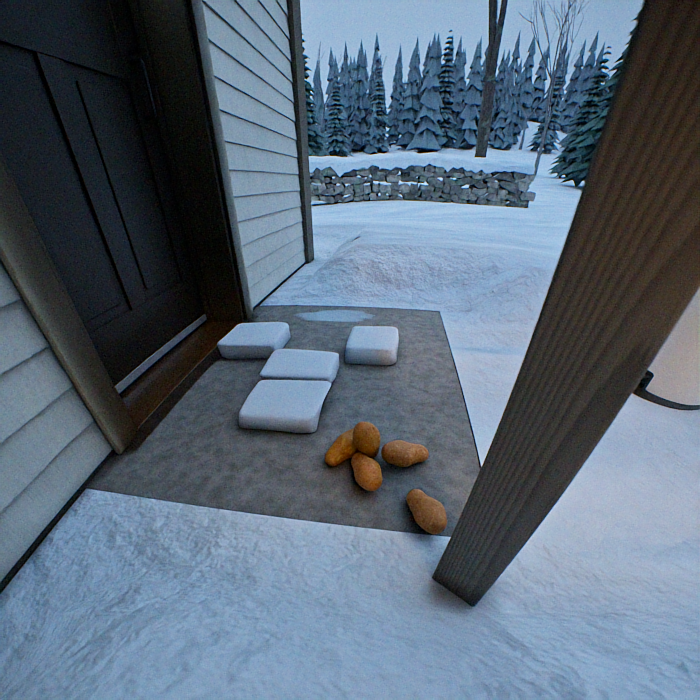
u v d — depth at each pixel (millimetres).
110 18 711
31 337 570
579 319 210
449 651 381
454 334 1350
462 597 518
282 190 1791
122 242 957
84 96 711
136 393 1077
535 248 2011
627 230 163
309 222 2356
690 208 138
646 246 161
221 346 1197
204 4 837
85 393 704
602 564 551
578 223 179
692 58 108
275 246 1825
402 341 1300
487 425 881
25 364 571
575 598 495
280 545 619
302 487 740
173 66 861
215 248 1302
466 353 1212
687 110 119
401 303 1638
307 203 2235
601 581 517
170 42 816
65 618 470
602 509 655
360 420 914
